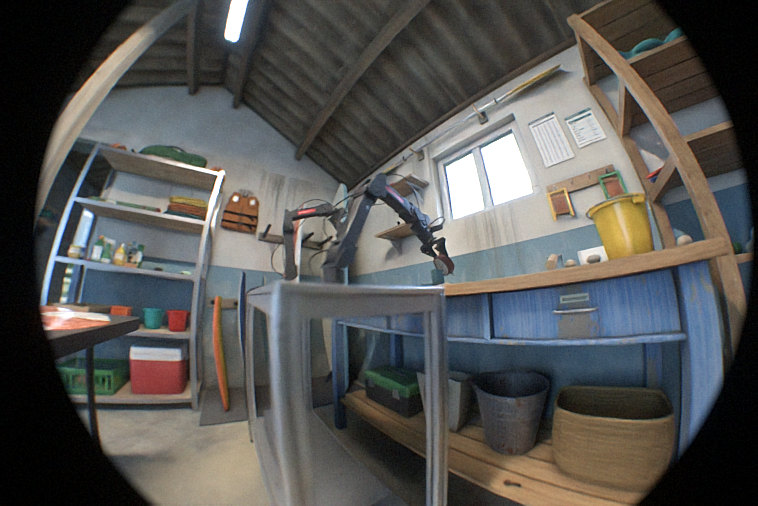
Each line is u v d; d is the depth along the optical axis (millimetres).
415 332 783
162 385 866
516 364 902
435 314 465
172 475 408
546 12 754
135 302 1041
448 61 1225
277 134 2196
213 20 1061
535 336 465
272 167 2096
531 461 464
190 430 720
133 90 1107
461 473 481
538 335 460
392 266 1772
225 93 1801
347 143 2105
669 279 258
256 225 1837
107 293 900
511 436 533
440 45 1157
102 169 1580
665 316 252
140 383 774
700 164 330
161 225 1243
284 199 2131
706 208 246
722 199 339
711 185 370
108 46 671
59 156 345
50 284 1006
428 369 448
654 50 298
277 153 2162
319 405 1320
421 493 553
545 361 801
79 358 627
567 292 427
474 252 1219
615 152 676
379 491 404
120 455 366
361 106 1754
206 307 1426
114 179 1021
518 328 504
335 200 2244
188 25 908
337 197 2222
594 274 347
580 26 468
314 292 302
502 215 1114
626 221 346
